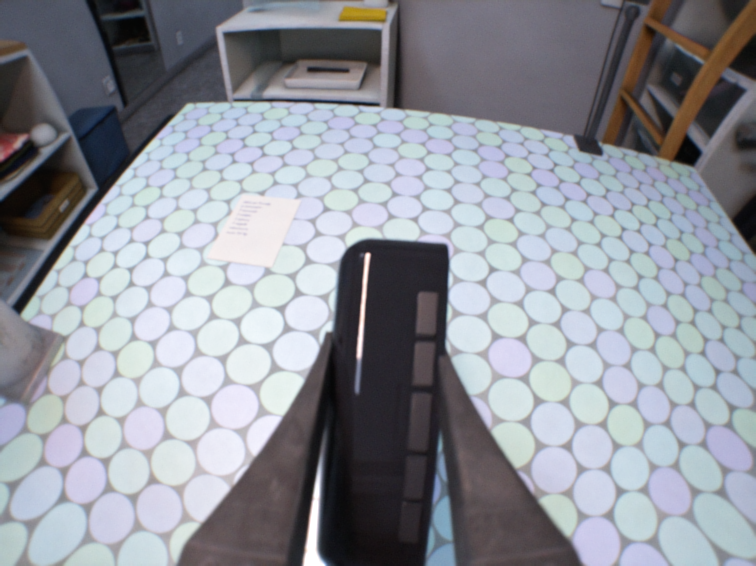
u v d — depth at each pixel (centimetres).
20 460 36.2
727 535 32.8
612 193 70.7
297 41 128.3
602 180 73.3
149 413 41.9
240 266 56.8
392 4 112.8
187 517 34.6
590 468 38.4
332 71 124.6
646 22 95.5
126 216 63.9
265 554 8.2
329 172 71.2
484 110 142.1
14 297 135.9
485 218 64.2
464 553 8.7
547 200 67.9
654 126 98.6
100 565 30.5
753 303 53.4
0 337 37.2
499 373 46.7
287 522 9.2
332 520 14.7
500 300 53.7
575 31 111.3
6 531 32.0
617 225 64.6
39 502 33.6
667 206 69.5
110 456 37.8
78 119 185.0
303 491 10.4
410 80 137.6
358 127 81.7
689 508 34.3
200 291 53.8
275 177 70.2
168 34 277.8
